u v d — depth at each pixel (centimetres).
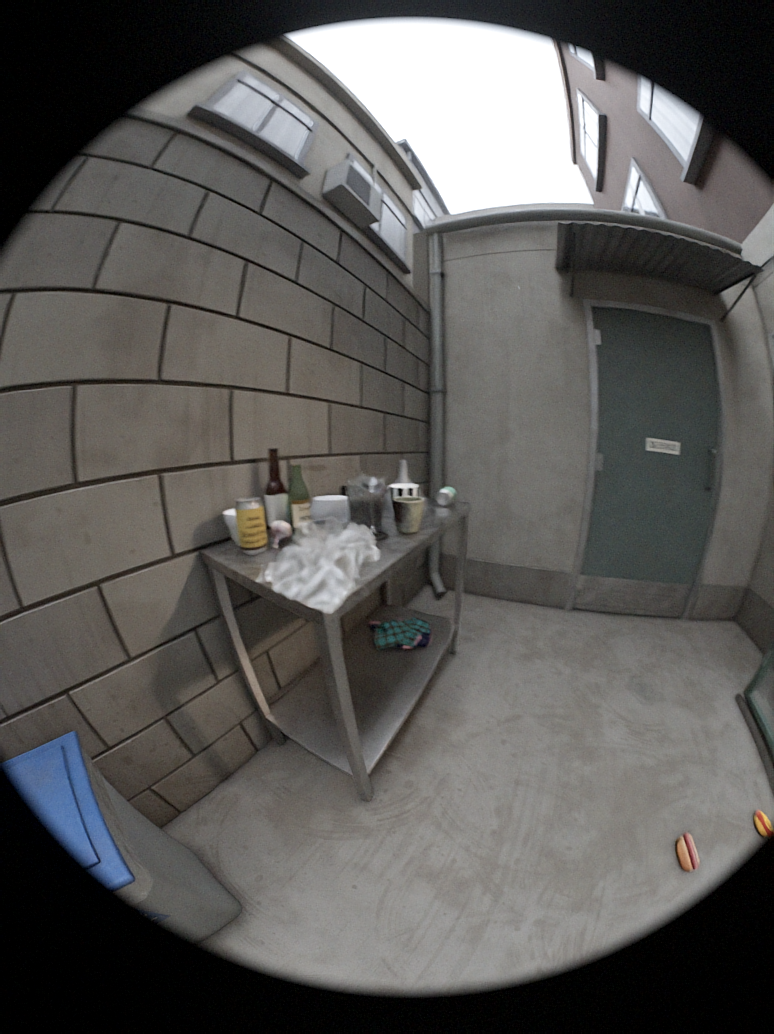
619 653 111.2
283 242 56.4
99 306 20.9
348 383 100.6
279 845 33.0
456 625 124.1
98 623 29.2
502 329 146.9
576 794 47.6
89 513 29.3
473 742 77.5
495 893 21.1
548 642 131.7
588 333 123.8
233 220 38.9
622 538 139.2
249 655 67.8
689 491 113.6
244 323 55.6
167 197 19.5
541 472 155.9
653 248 64.7
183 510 50.2
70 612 23.4
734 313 66.4
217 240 38.4
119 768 20.8
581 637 131.2
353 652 104.1
